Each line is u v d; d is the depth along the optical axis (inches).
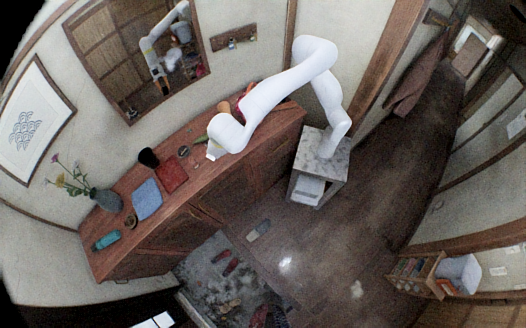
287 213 64.40
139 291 33.72
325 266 58.09
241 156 32.84
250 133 16.36
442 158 80.19
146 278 41.16
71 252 18.56
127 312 25.96
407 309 51.25
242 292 58.94
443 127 90.58
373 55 25.05
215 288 58.55
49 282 8.01
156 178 30.10
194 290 57.23
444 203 55.23
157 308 38.04
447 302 40.62
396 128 84.04
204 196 33.97
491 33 68.38
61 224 18.62
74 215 21.78
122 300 24.88
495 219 24.05
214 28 22.38
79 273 17.70
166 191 28.65
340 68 33.10
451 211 47.12
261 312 42.29
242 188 45.50
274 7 25.27
